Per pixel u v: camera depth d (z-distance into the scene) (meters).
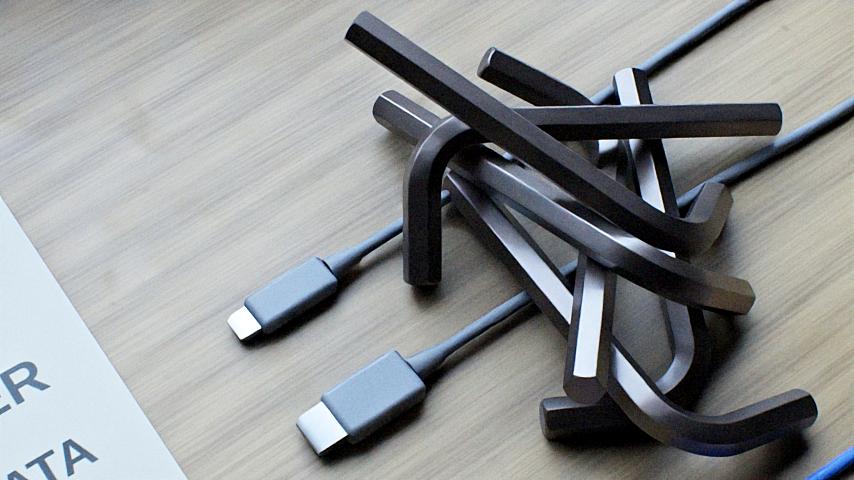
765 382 0.479
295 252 0.499
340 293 0.492
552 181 0.467
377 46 0.469
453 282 0.495
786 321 0.490
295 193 0.510
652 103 0.518
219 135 0.520
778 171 0.517
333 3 0.548
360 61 0.536
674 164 0.517
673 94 0.531
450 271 0.496
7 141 0.518
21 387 0.474
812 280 0.497
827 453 0.468
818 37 0.544
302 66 0.534
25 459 0.463
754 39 0.543
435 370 0.480
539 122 0.489
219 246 0.499
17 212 0.504
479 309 0.490
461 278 0.495
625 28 0.544
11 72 0.531
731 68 0.537
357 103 0.527
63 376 0.476
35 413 0.470
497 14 0.546
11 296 0.489
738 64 0.538
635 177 0.507
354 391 0.467
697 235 0.470
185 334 0.484
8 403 0.471
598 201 0.464
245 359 0.480
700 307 0.471
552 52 0.539
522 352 0.483
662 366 0.481
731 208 0.510
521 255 0.482
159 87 0.529
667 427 0.447
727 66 0.537
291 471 0.463
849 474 0.465
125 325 0.485
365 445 0.467
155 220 0.504
